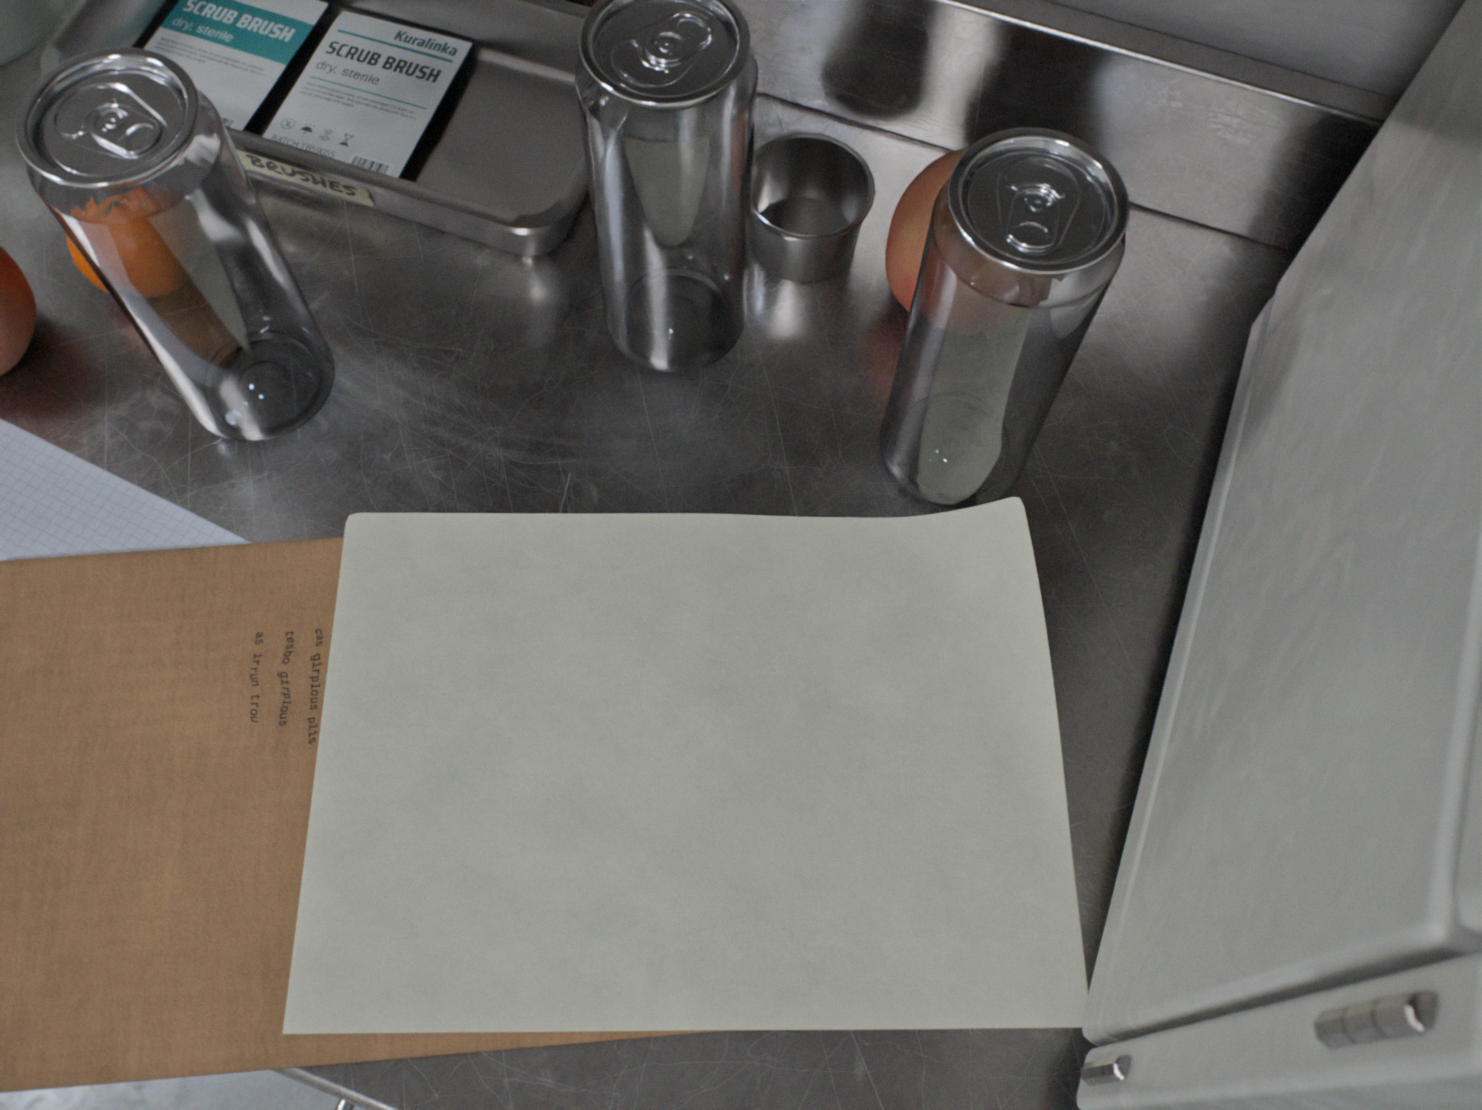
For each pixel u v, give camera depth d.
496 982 0.486
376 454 0.581
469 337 0.608
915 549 0.567
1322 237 0.517
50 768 0.516
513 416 0.591
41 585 0.548
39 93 0.441
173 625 0.541
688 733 0.527
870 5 0.596
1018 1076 0.481
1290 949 0.303
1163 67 0.569
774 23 0.626
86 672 0.532
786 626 0.550
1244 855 0.357
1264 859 0.340
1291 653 0.376
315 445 0.583
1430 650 0.282
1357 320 0.427
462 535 0.560
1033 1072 0.481
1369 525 0.348
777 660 0.543
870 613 0.554
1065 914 0.505
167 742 0.521
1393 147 0.456
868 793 0.522
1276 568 0.421
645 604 0.549
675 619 0.547
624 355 0.605
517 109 0.663
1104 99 0.596
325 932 0.492
